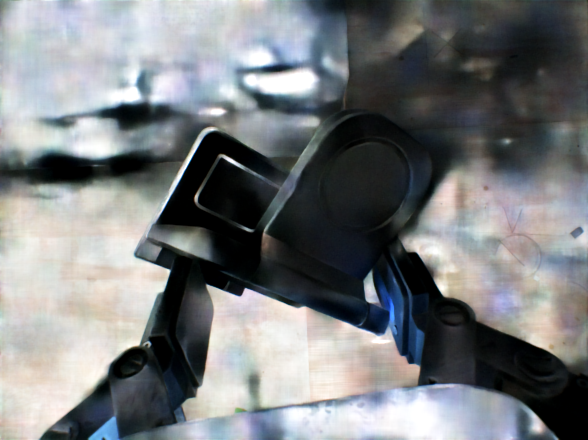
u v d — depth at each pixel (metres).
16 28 0.314
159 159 0.499
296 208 0.110
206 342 0.136
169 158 0.495
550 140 0.531
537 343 0.513
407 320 0.111
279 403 0.519
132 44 0.309
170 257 0.239
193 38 0.308
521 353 0.093
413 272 0.112
